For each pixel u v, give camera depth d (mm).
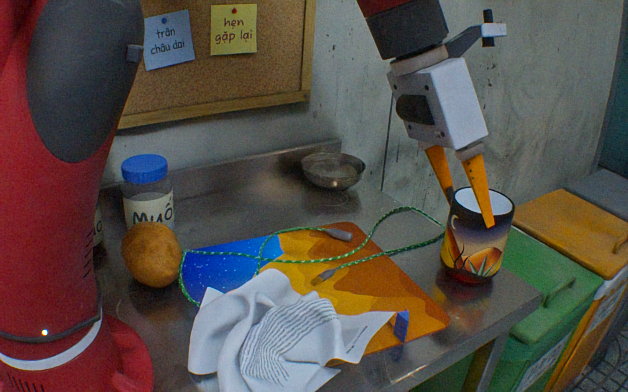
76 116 276
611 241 1158
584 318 1114
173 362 460
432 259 667
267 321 449
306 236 697
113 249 629
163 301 545
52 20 268
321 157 891
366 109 948
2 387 344
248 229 708
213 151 791
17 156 260
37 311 301
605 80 1542
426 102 526
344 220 751
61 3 274
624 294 1353
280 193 819
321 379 433
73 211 300
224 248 654
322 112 889
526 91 1253
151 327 502
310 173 811
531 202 1342
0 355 310
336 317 434
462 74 497
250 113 804
